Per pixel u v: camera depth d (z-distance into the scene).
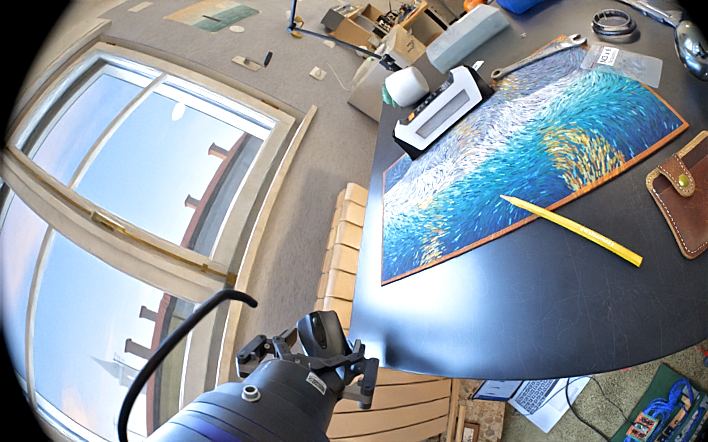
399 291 0.285
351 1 2.048
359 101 1.082
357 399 0.165
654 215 0.076
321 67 0.979
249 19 0.835
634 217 0.092
